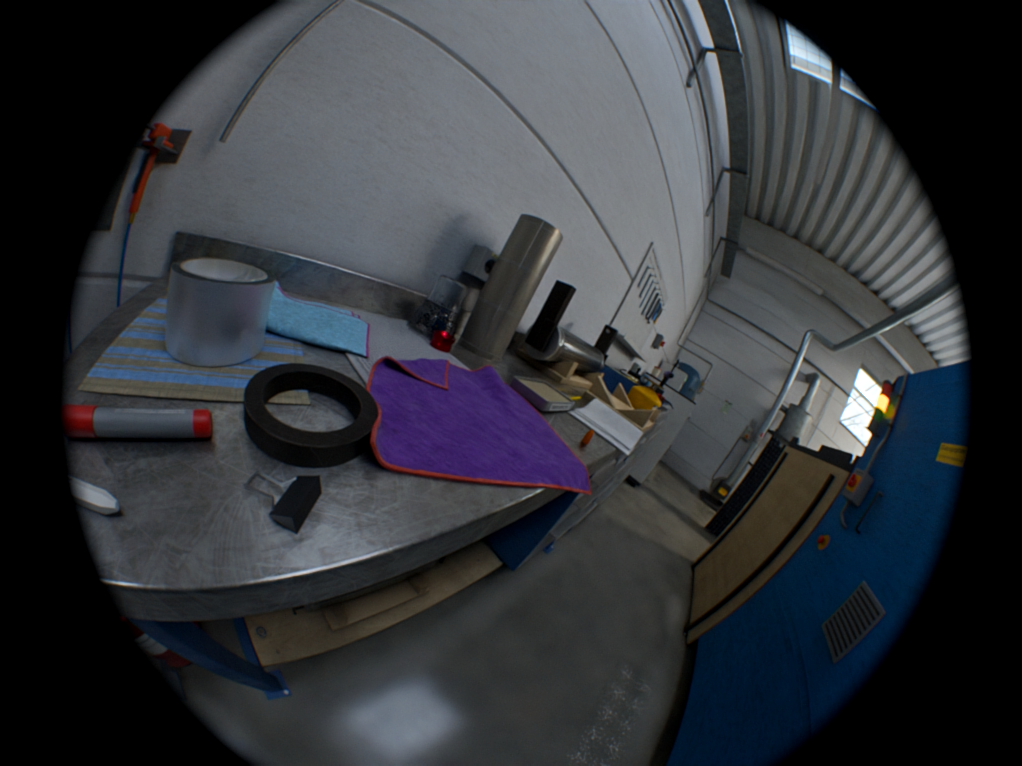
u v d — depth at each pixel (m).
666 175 0.973
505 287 0.542
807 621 0.279
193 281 0.081
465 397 0.335
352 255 0.413
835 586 0.262
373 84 0.211
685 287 2.297
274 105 0.125
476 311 0.573
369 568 0.104
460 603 0.813
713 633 0.736
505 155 0.484
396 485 0.154
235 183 0.170
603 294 1.169
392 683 0.415
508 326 0.583
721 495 3.070
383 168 0.347
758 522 1.146
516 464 0.247
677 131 0.807
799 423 2.406
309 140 0.219
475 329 0.575
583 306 1.102
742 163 1.280
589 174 0.681
